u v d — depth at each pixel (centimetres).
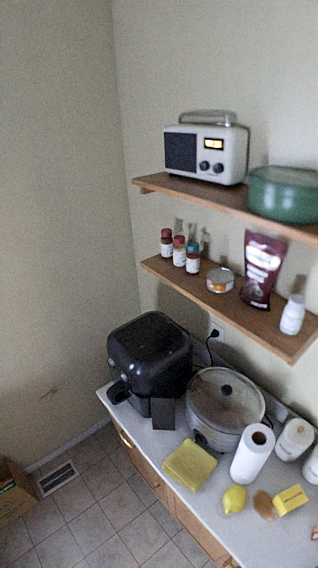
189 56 68.5
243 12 51.5
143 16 72.7
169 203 105.6
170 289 131.3
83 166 106.1
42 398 144.7
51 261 115.6
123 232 134.4
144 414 101.5
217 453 93.3
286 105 56.0
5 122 79.4
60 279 122.4
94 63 88.0
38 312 121.7
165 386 99.8
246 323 72.4
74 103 91.3
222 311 76.7
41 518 140.0
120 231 133.0
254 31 52.2
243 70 59.3
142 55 81.2
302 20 44.1
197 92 72.9
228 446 87.6
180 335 100.4
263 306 74.9
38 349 130.0
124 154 115.0
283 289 80.3
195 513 77.0
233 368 114.0
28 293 114.4
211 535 85.0
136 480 162.2
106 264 136.1
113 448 180.4
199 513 76.7
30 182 95.1
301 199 47.7
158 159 99.5
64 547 127.9
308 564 62.1
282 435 86.4
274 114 59.4
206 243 98.8
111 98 99.3
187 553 126.6
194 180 78.2
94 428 188.0
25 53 72.5
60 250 116.3
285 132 59.5
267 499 78.6
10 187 90.9
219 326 112.5
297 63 49.3
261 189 51.5
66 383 152.4
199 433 92.9
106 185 117.0
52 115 88.5
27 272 110.1
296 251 71.7
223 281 82.5
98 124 101.5
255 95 60.5
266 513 75.0
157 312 111.8
